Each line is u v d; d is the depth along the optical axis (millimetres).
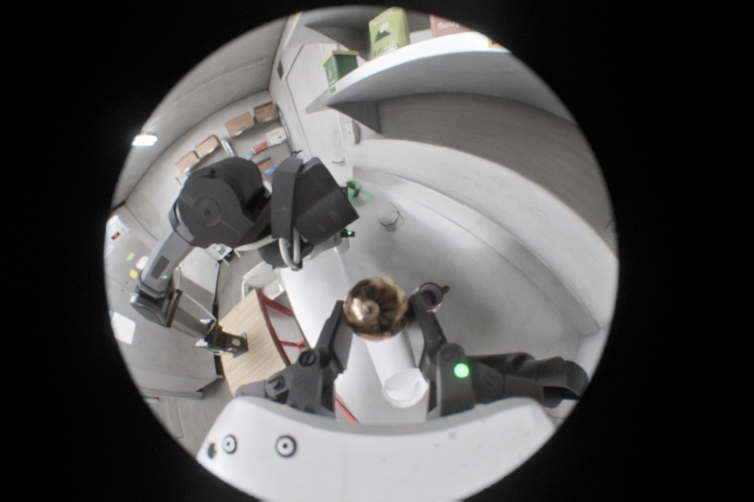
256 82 568
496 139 185
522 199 219
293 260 126
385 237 482
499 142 183
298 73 428
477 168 293
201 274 1449
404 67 91
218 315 1381
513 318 234
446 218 500
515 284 284
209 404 571
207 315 1134
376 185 753
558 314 166
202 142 686
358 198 681
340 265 440
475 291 311
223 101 538
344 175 1064
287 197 84
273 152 1690
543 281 222
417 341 62
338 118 599
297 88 585
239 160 71
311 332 325
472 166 303
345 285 394
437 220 499
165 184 649
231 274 1849
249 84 534
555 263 179
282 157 1848
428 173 467
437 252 410
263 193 113
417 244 442
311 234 114
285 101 841
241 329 385
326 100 255
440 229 467
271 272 878
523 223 248
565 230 125
